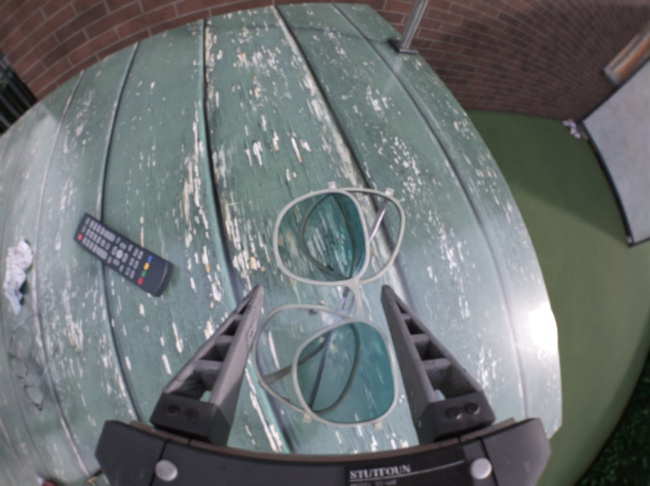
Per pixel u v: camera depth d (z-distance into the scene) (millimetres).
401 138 408
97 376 243
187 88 395
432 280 345
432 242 361
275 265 326
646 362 1180
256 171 359
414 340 92
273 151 371
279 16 502
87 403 224
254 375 285
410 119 426
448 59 1036
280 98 404
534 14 623
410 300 333
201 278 309
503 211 398
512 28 766
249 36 460
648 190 1159
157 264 283
